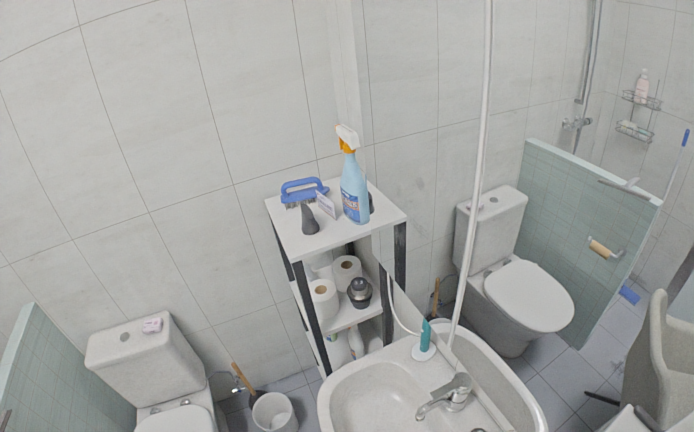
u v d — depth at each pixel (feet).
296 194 3.326
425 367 2.697
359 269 3.798
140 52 2.357
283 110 3.205
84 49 2.108
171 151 2.906
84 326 3.288
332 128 3.535
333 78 3.234
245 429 4.600
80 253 2.900
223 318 4.182
